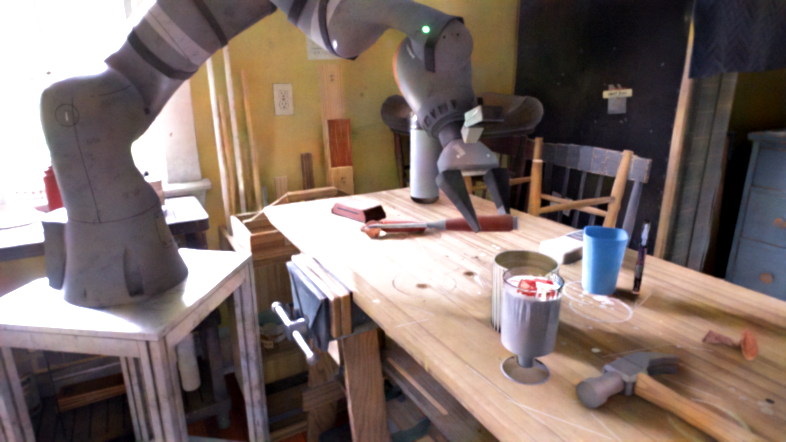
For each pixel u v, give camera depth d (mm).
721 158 1686
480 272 847
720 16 1429
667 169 1623
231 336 1791
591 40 1801
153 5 832
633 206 1526
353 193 1851
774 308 716
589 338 636
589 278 753
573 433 469
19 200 1329
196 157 1639
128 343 829
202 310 959
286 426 1514
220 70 1627
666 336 641
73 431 1422
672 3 1527
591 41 1802
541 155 1847
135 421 1330
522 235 1039
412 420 1210
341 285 806
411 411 1243
